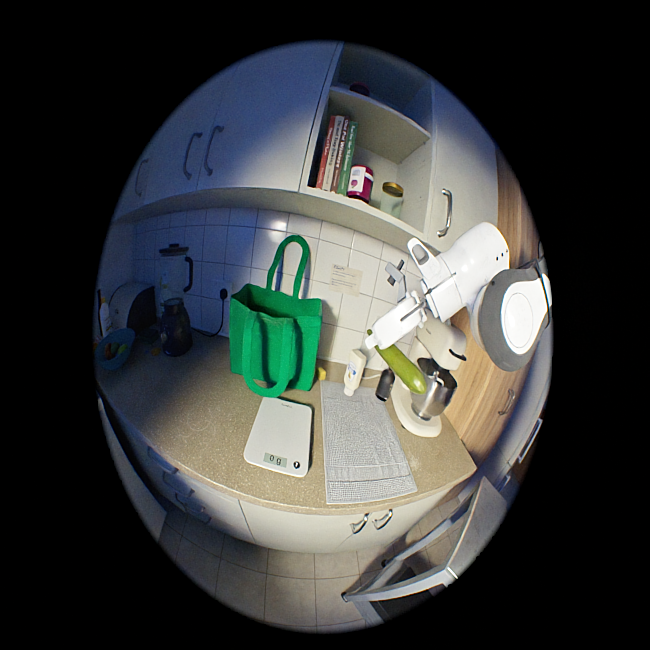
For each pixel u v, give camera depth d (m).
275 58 0.182
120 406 0.233
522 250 0.283
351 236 0.698
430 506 0.514
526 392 0.552
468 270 0.186
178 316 0.525
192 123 0.232
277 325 0.557
